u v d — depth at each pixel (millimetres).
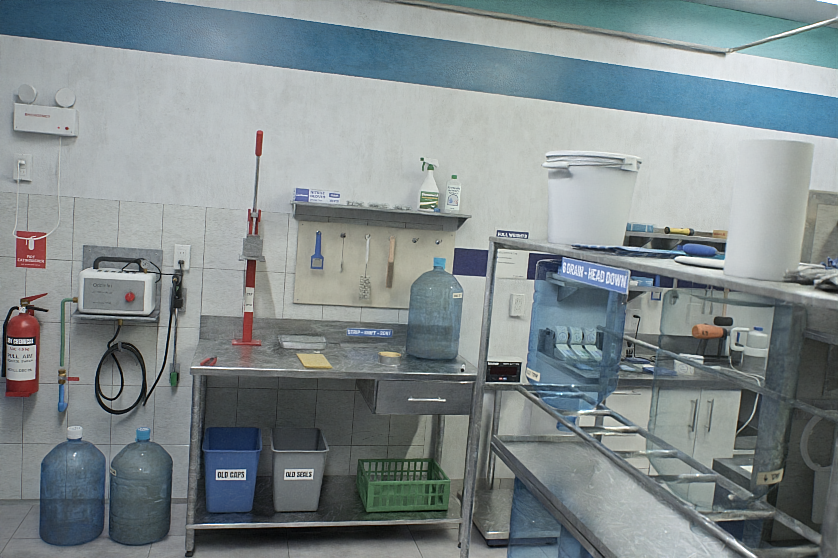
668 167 4007
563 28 3769
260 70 3444
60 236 3325
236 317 3543
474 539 3461
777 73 4098
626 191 1933
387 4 3545
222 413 3597
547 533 3409
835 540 865
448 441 3898
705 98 4011
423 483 3367
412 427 3839
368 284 3609
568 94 3819
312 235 3583
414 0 3528
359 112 3577
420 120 3652
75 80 3261
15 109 3151
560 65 3790
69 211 3322
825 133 4222
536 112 3790
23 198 3269
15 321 3198
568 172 1930
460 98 3686
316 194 3417
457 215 3549
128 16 3281
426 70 3629
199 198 3450
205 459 3126
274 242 3556
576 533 1646
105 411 3465
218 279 3515
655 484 1462
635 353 4073
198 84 3386
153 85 3341
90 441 3465
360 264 3657
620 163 1895
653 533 1641
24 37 3191
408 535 3447
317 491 3265
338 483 3632
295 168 3537
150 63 3326
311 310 3639
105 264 3374
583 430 1796
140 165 3370
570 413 1975
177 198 3426
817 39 4133
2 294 3297
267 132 3485
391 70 3588
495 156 3766
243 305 3558
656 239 4044
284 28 3446
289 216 3558
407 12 3573
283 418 3672
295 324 3614
